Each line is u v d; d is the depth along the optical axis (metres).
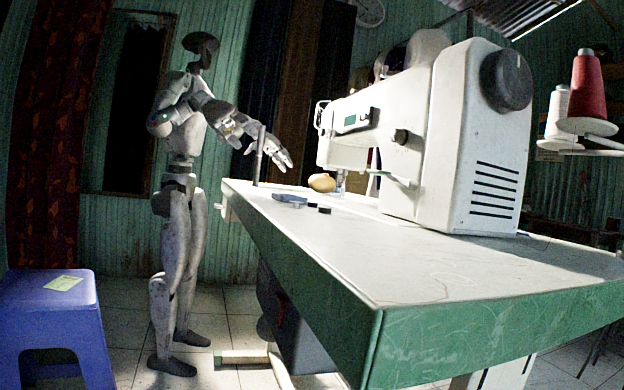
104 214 1.860
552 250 0.340
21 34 0.988
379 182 1.307
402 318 0.119
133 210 1.911
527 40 2.498
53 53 0.976
